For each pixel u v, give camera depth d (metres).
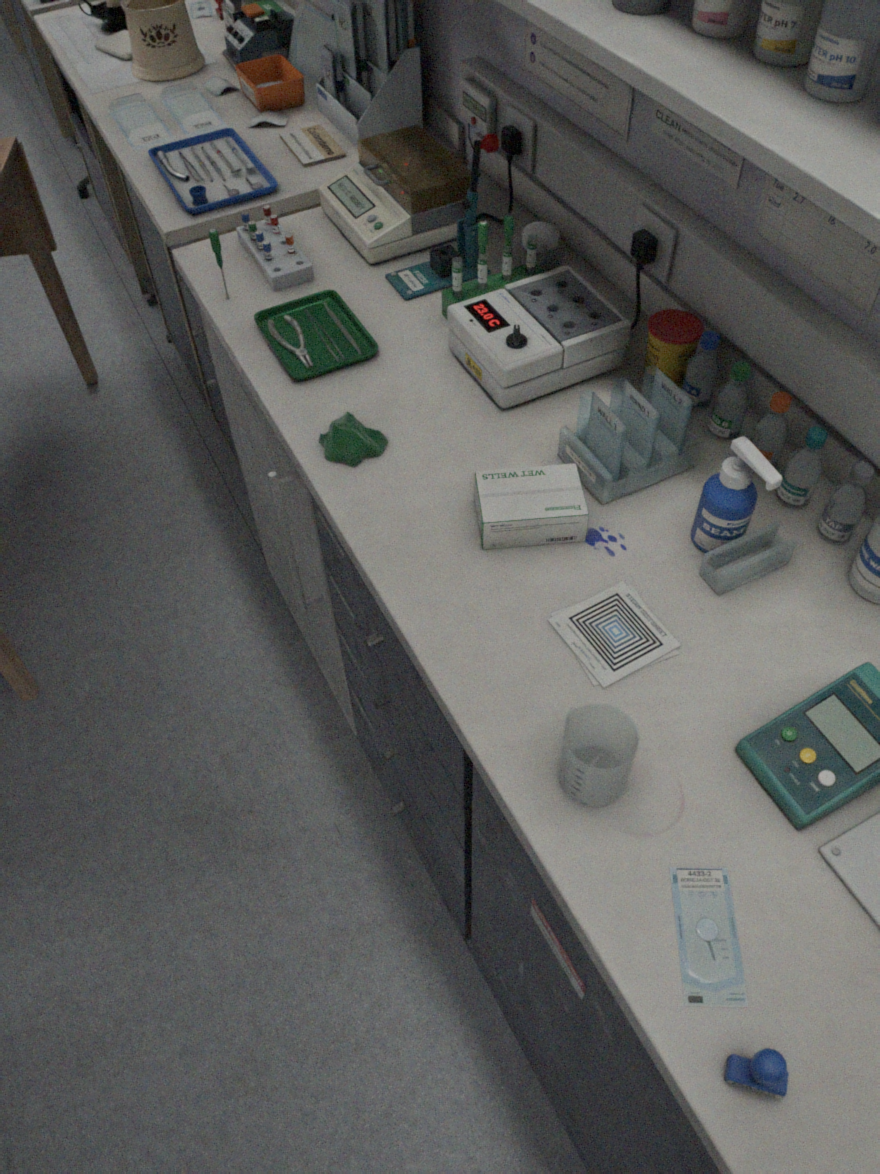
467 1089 1.564
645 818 0.920
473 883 1.308
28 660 2.156
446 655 1.051
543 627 1.071
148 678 2.116
